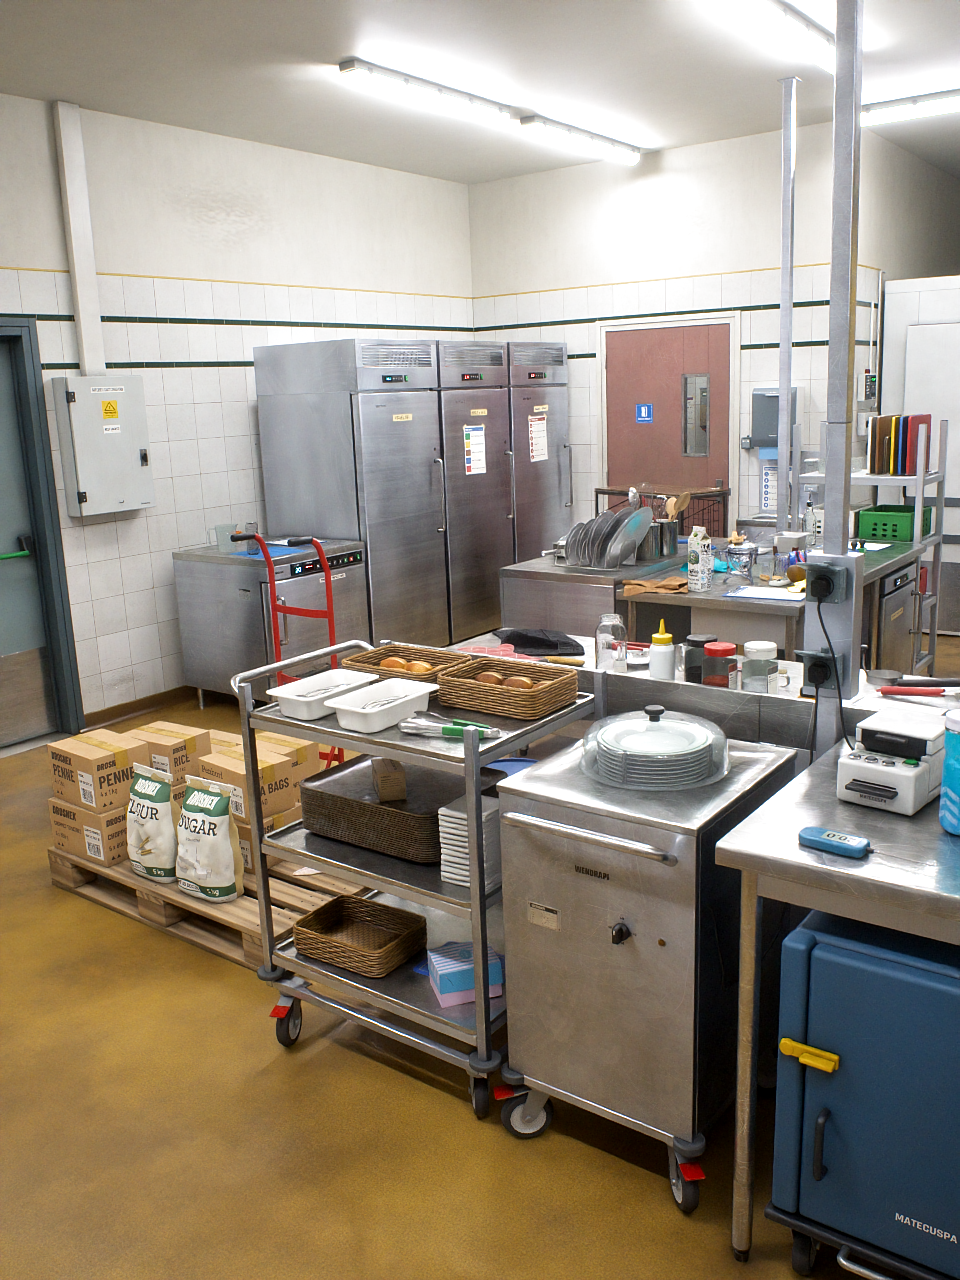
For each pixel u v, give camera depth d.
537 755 5.109
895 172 7.002
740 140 6.613
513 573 4.882
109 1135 2.544
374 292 7.187
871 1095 1.828
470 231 7.930
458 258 7.863
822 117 6.167
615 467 7.605
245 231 6.277
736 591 4.399
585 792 2.218
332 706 2.539
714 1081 2.240
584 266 7.434
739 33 4.616
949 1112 1.749
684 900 2.070
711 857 2.096
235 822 3.614
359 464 6.024
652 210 7.052
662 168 6.951
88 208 5.386
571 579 4.701
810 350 6.620
